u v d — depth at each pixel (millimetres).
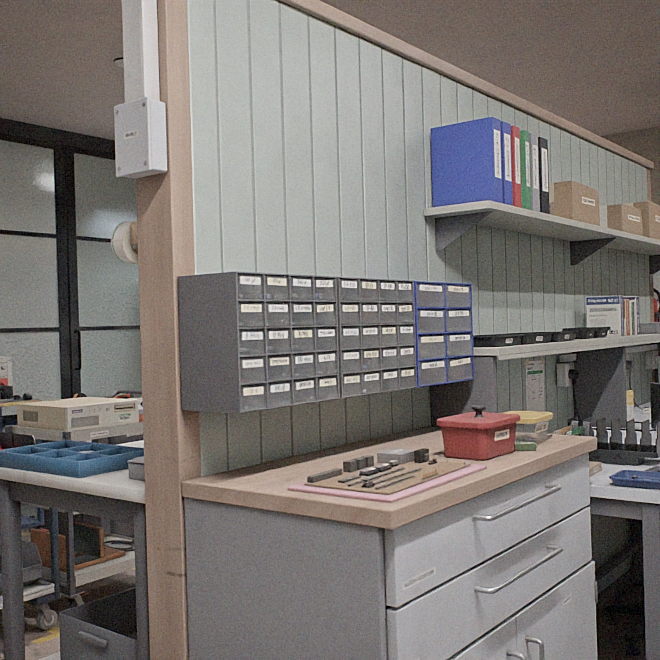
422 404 2179
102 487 1644
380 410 2019
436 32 3617
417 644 1279
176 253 1498
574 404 2902
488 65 4103
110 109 4714
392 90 2093
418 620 1283
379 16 3410
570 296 3035
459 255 2359
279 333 1490
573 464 1812
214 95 1584
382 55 2060
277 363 1484
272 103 1721
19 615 1905
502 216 2251
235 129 1631
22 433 3460
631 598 3331
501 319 2569
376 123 2030
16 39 3556
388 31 3588
